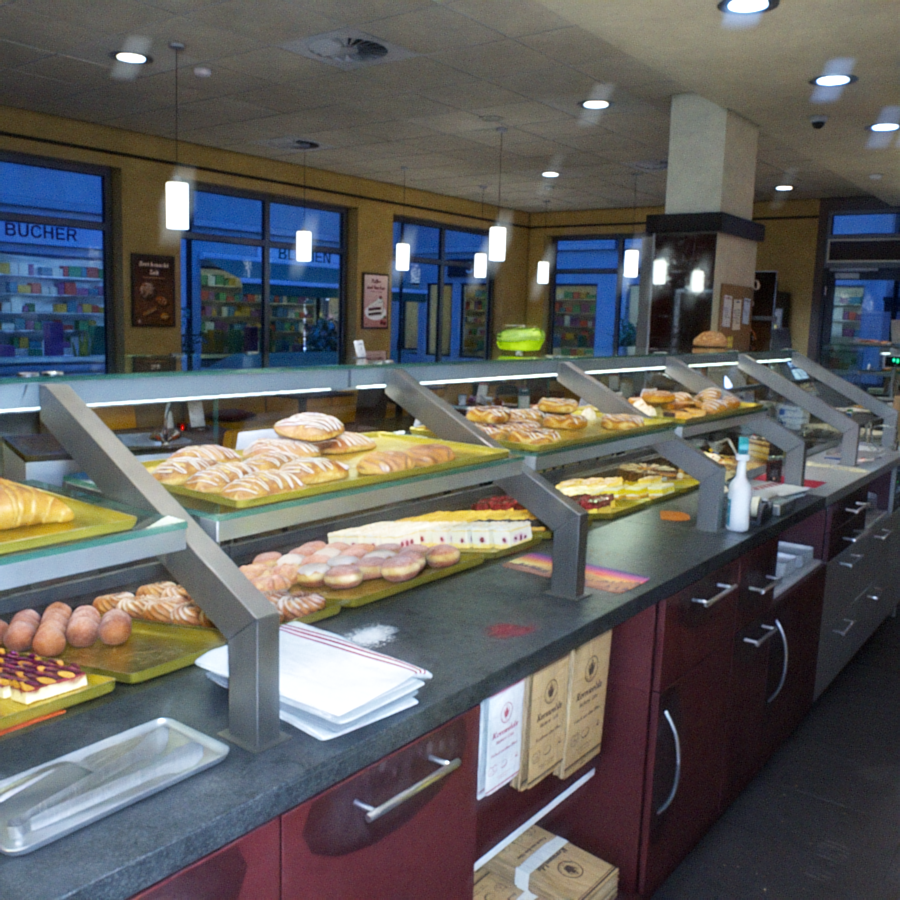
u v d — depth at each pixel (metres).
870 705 3.536
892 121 5.832
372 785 1.218
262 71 5.623
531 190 10.553
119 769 1.071
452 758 1.369
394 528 2.478
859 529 3.519
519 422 2.173
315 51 5.192
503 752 1.693
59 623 1.674
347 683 1.268
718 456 4.226
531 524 2.553
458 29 4.680
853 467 3.688
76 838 0.950
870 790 2.878
